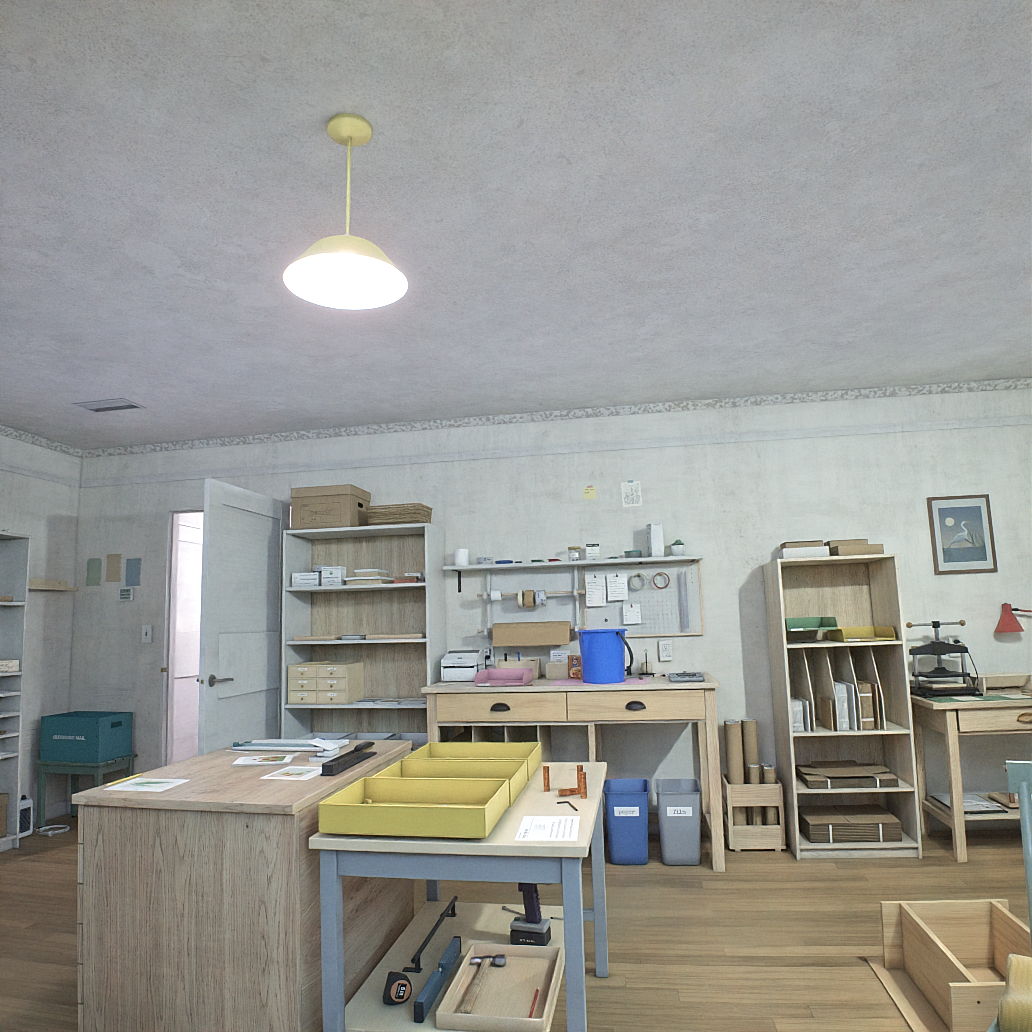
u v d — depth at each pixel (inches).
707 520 165.79
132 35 57.62
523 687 141.80
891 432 161.40
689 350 136.40
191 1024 67.45
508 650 169.29
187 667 215.02
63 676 185.64
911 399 161.76
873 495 160.29
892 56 62.56
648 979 92.91
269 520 173.34
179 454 191.57
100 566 190.97
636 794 139.09
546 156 76.98
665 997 88.06
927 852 135.36
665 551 166.41
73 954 101.40
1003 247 97.75
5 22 54.95
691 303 115.48
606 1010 85.61
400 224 89.65
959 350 138.71
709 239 95.40
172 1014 67.91
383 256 66.01
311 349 129.98
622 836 138.74
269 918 67.67
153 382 143.79
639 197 85.24
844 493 161.44
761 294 112.59
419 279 104.64
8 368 132.00
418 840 66.42
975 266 103.51
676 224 91.49
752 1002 85.65
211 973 67.85
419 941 86.13
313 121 69.92
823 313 120.27
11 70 60.18
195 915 68.94
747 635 160.72
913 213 89.16
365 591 176.59
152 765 180.39
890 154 77.09
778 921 108.87
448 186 81.95
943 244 97.04
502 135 73.28
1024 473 155.32
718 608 162.62
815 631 157.77
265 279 102.61
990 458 157.02
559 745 164.25
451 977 76.84
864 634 153.48
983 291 112.03
